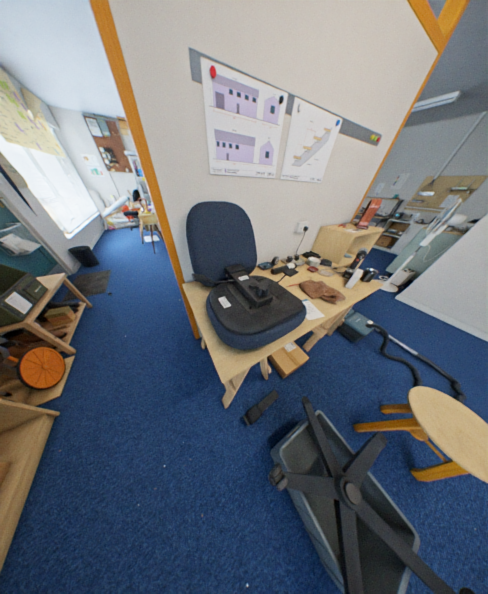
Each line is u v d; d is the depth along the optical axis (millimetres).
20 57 1746
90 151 3456
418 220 3083
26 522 615
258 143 676
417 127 2916
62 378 1048
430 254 2083
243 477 734
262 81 561
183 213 695
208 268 720
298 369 1183
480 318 1499
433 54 862
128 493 683
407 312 1808
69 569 546
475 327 1541
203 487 705
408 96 950
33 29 1398
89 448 790
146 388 1029
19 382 973
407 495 712
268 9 471
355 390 1077
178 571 551
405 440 870
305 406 696
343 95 743
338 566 433
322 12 535
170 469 745
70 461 752
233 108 564
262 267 1088
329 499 691
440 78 1721
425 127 2839
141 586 528
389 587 426
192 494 688
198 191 672
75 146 3316
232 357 522
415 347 1401
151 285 2034
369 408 991
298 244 1299
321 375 1153
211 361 1205
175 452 792
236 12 444
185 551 581
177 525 624
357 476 545
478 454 533
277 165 785
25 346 1050
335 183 1083
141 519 632
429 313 1793
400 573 433
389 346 1397
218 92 520
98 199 3868
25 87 2342
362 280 1002
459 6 787
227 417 920
